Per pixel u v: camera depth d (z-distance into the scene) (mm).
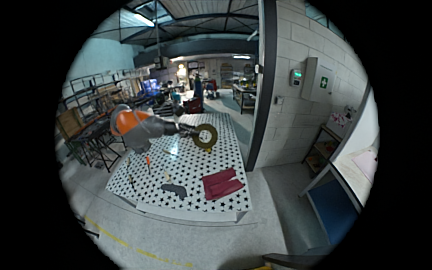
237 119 3175
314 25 406
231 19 3851
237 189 623
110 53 3051
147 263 469
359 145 591
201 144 498
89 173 1322
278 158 1485
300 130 1168
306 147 1366
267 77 774
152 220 922
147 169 802
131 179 675
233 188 641
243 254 639
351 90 707
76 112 1204
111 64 3415
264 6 389
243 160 1780
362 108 302
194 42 4958
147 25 3061
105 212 809
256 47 5086
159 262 517
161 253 609
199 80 3137
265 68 728
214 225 939
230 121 1512
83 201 772
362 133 475
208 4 2422
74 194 772
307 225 722
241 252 661
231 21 4097
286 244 627
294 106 975
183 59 6383
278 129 1163
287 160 1530
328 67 541
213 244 754
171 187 668
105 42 2392
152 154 971
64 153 1416
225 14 3269
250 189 1309
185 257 616
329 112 973
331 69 542
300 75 733
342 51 455
